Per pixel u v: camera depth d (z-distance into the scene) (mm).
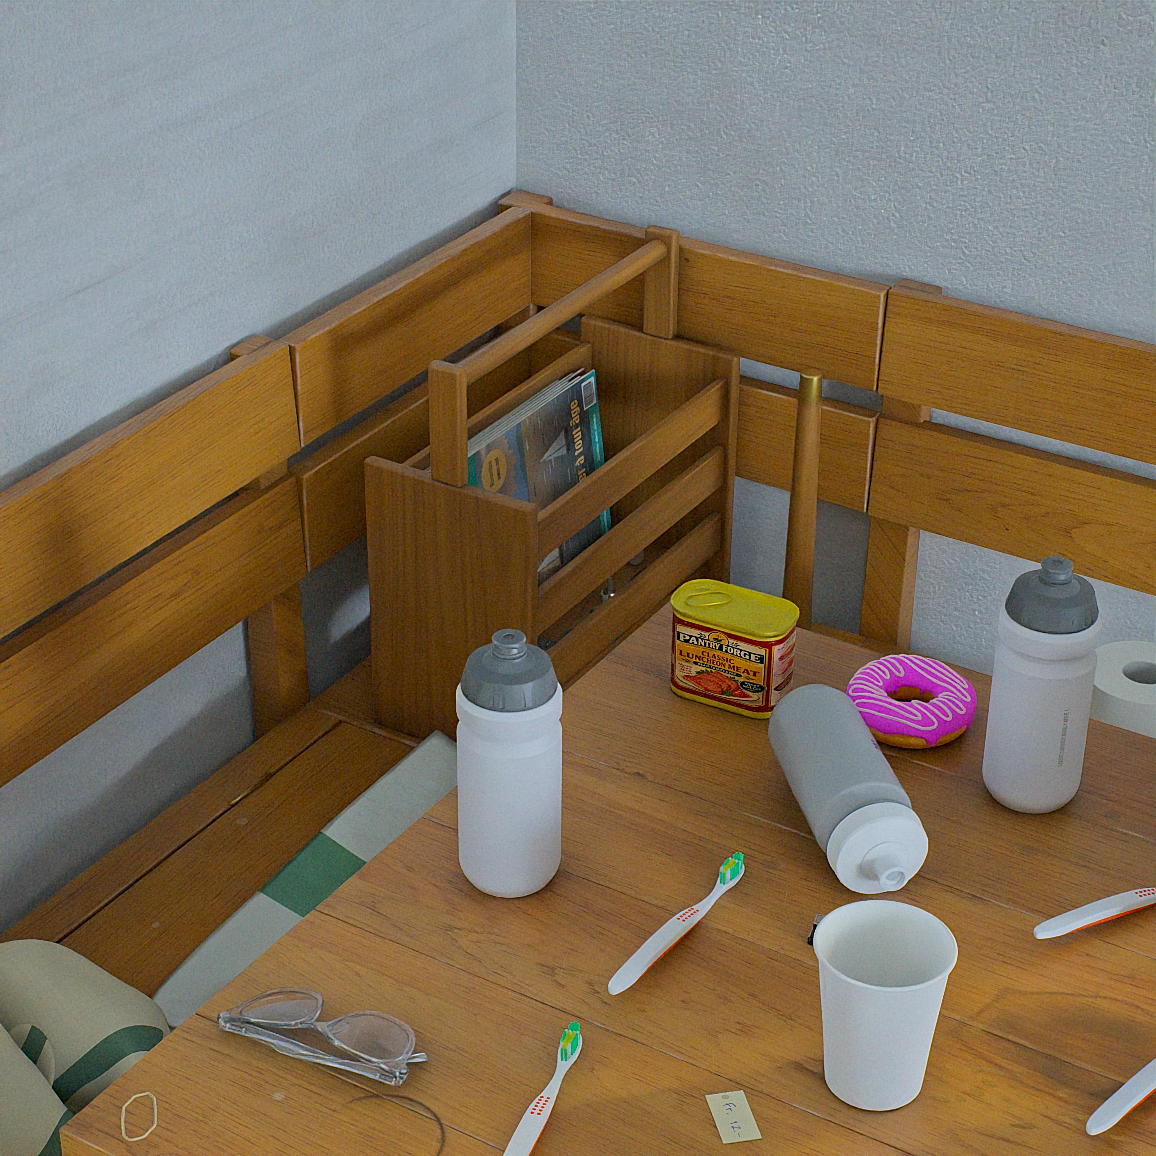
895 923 1570
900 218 2443
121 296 2153
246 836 2300
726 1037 1619
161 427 2173
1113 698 2106
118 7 2048
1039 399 2386
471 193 2604
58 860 2297
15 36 1953
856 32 2381
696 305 2551
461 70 2523
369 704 2499
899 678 1959
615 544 2420
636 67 2532
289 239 2345
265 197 2294
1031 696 1786
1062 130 2311
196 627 2292
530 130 2638
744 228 2546
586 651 2429
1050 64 2289
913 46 2355
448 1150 1524
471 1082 1579
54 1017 1891
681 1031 1624
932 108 2373
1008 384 2397
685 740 1926
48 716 2139
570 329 2724
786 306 2492
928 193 2414
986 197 2383
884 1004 1501
